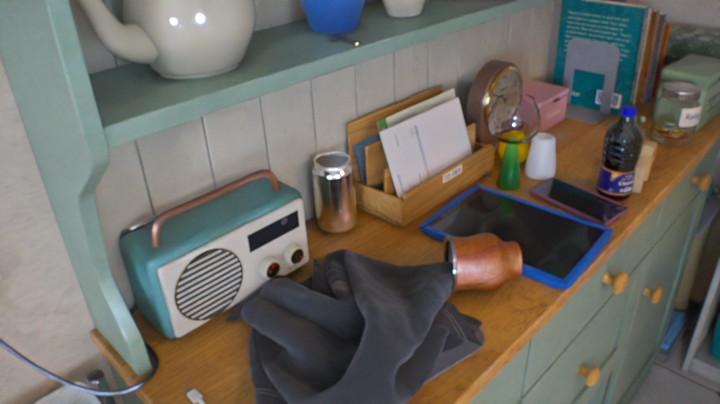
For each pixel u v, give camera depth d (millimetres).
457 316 701
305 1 708
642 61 1280
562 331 882
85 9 499
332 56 637
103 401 702
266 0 760
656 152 1132
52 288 690
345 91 926
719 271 1545
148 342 717
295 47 675
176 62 561
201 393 641
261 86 580
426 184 938
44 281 679
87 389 636
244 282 749
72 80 439
